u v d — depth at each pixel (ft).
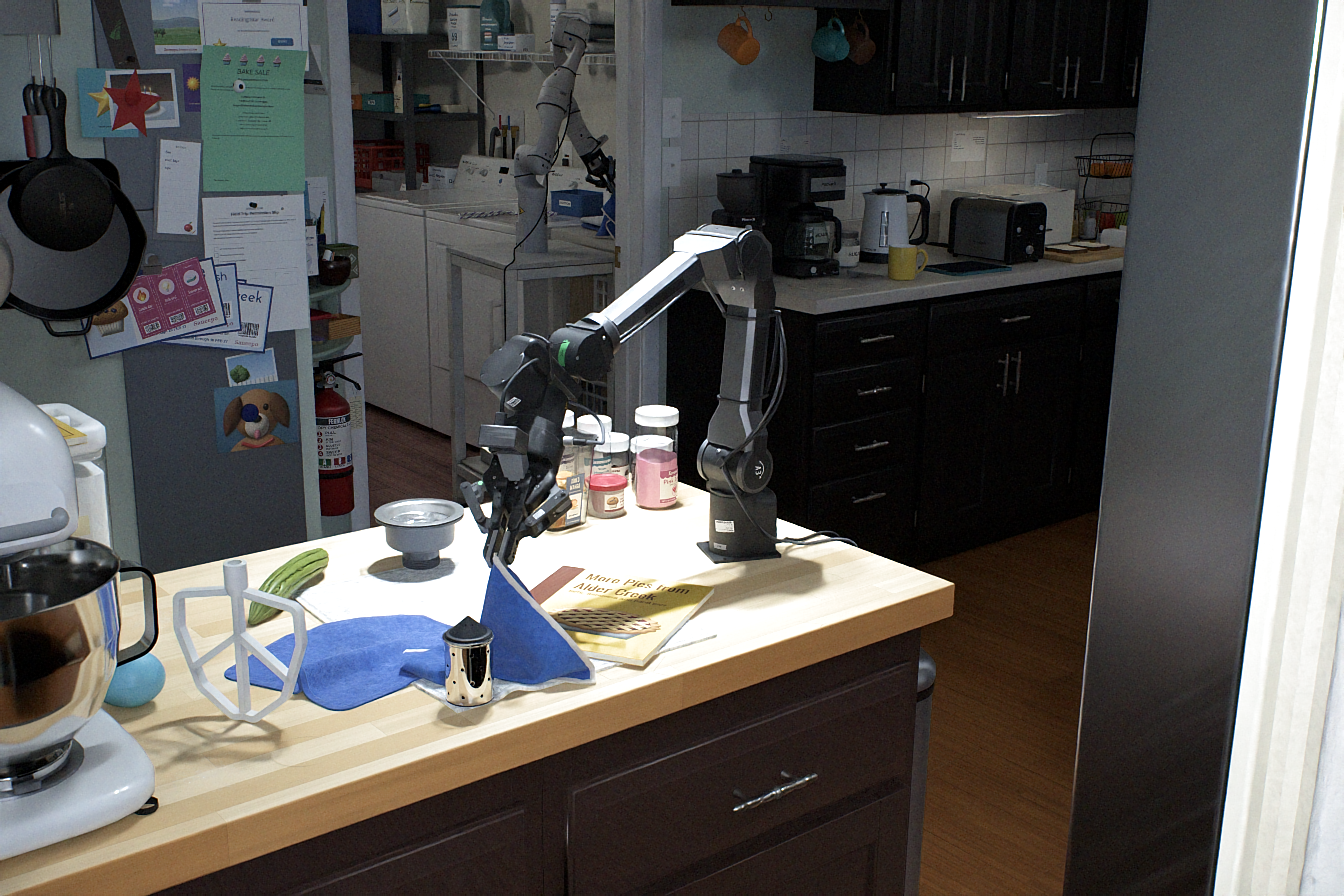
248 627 5.577
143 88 9.120
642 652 5.302
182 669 5.202
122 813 4.130
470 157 21.490
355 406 12.286
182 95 9.288
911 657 6.216
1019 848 9.837
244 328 9.864
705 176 14.432
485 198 20.220
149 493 9.718
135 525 9.746
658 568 6.258
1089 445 16.097
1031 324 14.934
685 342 14.356
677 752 5.396
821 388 13.201
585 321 5.622
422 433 19.855
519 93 21.131
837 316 13.210
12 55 8.649
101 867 3.988
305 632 4.692
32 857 4.008
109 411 9.471
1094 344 15.708
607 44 18.624
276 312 10.004
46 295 8.611
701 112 14.239
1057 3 15.615
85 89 8.907
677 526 6.799
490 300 17.624
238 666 4.764
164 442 9.707
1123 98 16.691
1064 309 15.233
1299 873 1.351
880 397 13.716
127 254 8.783
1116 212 17.197
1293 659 1.318
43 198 8.238
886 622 5.901
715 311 13.930
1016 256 15.007
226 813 4.248
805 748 5.804
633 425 14.675
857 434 13.625
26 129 8.478
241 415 9.988
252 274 9.838
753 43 13.261
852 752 5.997
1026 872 9.553
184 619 4.811
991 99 15.260
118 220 8.738
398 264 19.687
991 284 14.321
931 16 14.437
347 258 11.459
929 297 13.783
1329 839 1.288
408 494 17.215
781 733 5.704
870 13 14.340
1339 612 1.279
